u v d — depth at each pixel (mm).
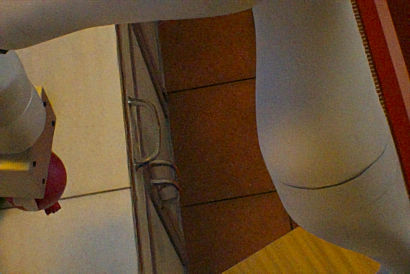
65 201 1205
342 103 595
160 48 2111
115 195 1199
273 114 614
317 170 609
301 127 602
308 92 596
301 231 1138
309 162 608
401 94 2098
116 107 1259
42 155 940
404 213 668
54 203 1046
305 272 1114
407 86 2105
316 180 614
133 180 1221
